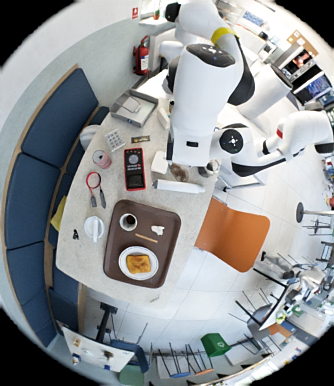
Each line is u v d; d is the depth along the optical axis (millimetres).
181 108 173
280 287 1581
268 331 661
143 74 1103
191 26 139
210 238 929
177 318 1196
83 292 872
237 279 1405
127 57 802
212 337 1101
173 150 214
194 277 1308
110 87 922
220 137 305
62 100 465
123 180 575
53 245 683
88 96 665
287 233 1665
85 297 940
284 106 2110
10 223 292
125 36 528
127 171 539
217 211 959
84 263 490
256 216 748
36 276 464
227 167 1150
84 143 716
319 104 182
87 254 502
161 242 575
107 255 509
